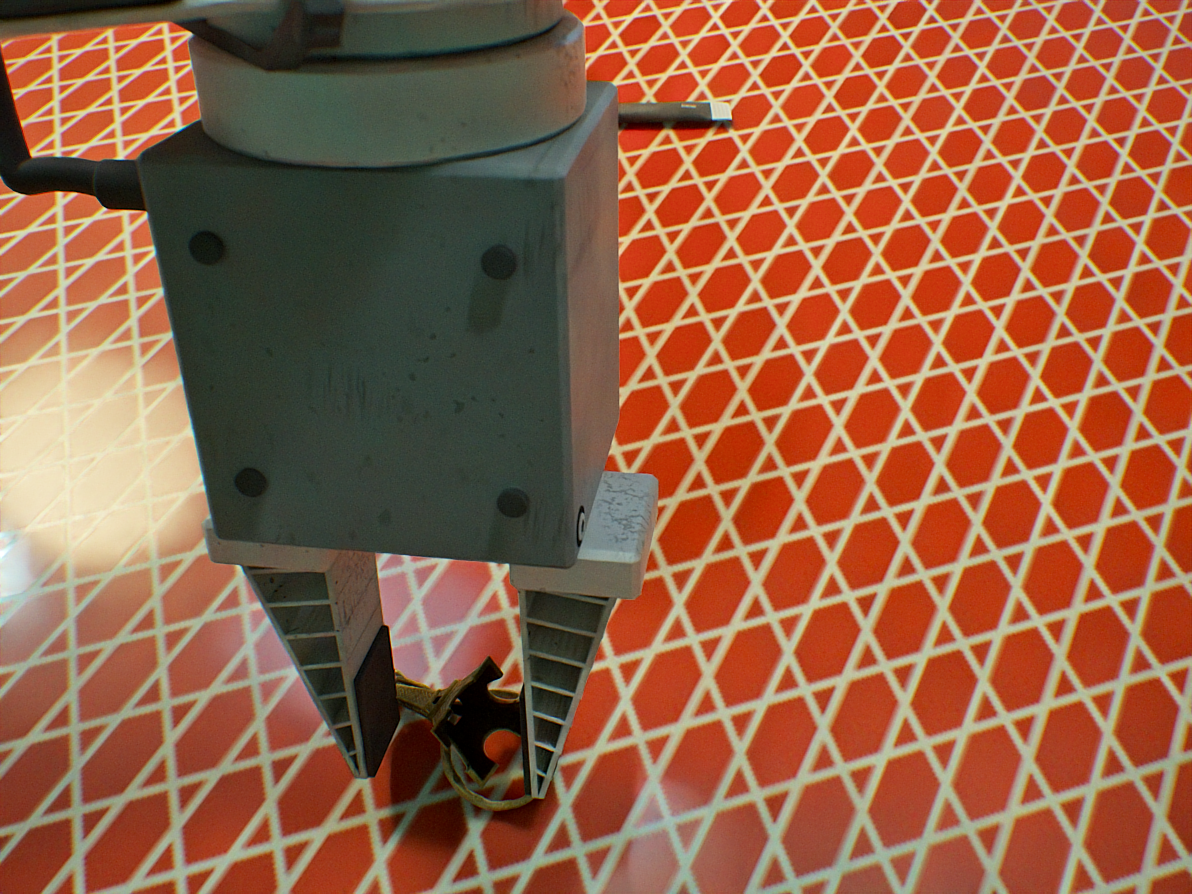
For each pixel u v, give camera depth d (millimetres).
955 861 295
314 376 217
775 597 344
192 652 333
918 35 529
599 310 239
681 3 547
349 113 187
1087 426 384
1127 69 512
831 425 385
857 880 292
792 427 385
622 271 432
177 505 366
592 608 268
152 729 318
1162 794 306
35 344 410
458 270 202
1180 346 407
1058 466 374
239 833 300
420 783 308
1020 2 546
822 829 300
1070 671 328
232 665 330
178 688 326
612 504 261
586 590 249
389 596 345
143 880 293
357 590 281
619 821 302
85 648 334
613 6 545
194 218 205
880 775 309
